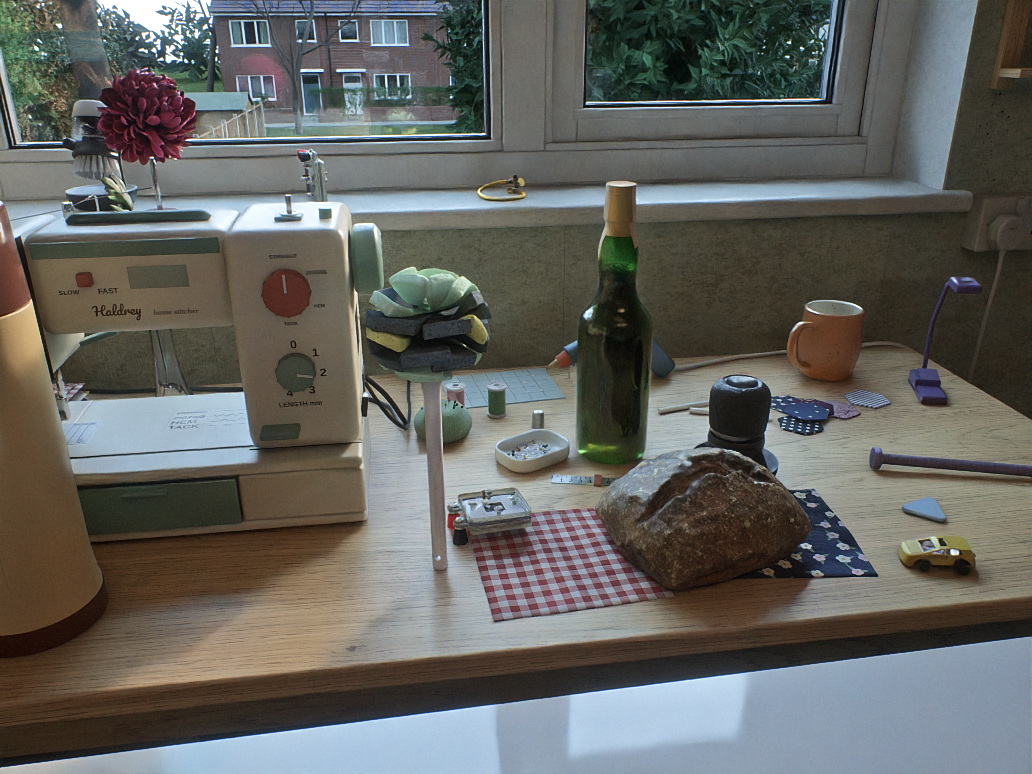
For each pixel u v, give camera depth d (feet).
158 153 2.853
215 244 2.406
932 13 4.343
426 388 2.211
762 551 2.331
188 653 2.119
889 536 2.600
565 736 1.577
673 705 1.649
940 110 4.326
